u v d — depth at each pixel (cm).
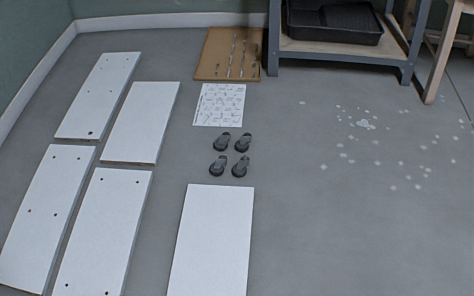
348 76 131.6
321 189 97.8
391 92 125.5
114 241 85.7
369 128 113.1
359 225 89.8
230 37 150.2
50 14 136.1
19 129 116.6
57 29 143.8
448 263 80.3
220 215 91.1
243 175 100.4
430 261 81.3
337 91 125.6
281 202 95.4
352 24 126.5
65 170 101.5
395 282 78.5
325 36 123.2
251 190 96.2
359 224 90.0
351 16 130.8
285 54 124.6
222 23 155.3
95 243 85.2
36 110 123.3
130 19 155.7
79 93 126.0
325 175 101.0
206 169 103.3
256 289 79.4
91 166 104.6
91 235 86.7
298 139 110.4
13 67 115.9
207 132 113.0
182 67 136.7
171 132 113.4
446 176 99.1
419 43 114.7
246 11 151.3
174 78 132.1
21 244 84.1
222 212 91.7
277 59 126.0
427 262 81.2
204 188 96.8
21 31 117.6
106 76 132.3
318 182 99.4
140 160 103.7
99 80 130.8
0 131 110.3
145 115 116.6
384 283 78.5
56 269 81.6
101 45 151.5
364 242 86.4
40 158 107.0
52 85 133.3
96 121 115.4
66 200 94.2
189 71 134.8
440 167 101.6
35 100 127.4
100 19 155.9
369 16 129.5
